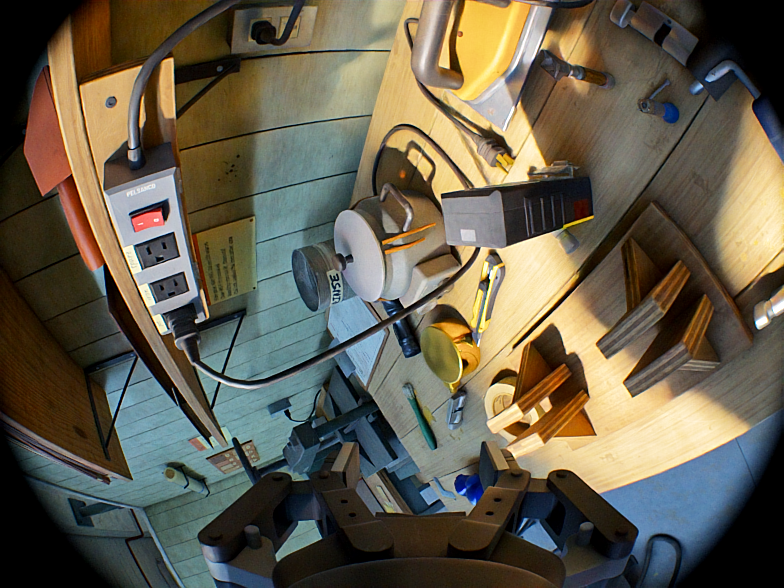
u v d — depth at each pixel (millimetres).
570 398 403
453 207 273
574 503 103
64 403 481
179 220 232
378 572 53
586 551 82
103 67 231
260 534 102
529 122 378
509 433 534
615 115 290
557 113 344
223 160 551
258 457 2289
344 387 1135
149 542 3006
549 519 122
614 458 398
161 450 1331
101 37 204
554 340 425
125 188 185
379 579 51
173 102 194
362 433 1152
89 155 177
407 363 787
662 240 277
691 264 256
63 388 504
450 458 765
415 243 514
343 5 437
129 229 208
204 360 989
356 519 100
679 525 1053
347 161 722
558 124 349
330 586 51
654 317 218
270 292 925
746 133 180
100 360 698
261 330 1046
